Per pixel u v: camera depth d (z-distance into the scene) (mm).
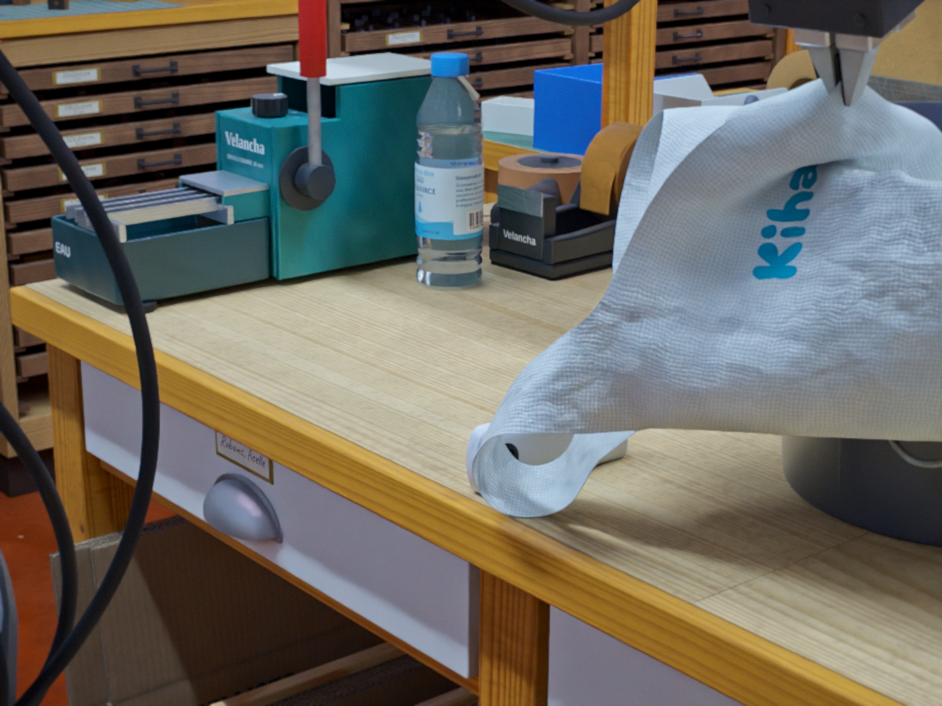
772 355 942
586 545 1030
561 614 1066
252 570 1694
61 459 1612
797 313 942
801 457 1089
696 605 954
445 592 1160
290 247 1570
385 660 1713
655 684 1009
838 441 1048
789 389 940
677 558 1013
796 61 2197
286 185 1545
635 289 966
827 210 955
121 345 1413
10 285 3291
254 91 3524
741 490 1115
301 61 1509
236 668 1696
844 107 941
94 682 1607
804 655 897
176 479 1437
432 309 1513
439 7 4310
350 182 1596
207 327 1456
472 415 1249
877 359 922
